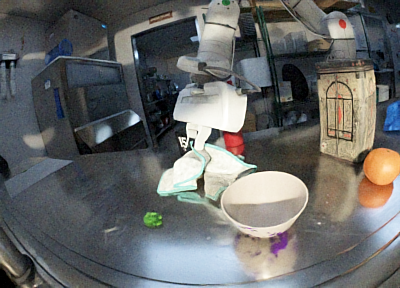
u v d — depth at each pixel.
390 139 0.222
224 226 0.181
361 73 0.180
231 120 0.241
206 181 0.277
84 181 0.339
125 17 2.313
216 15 0.301
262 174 0.208
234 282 0.097
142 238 0.167
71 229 0.159
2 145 0.621
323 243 0.110
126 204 0.247
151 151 0.521
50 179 0.343
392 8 1.806
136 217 0.212
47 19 1.210
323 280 0.060
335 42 0.346
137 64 2.508
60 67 1.051
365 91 0.184
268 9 1.776
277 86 1.797
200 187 0.283
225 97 0.241
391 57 2.120
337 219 0.131
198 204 0.235
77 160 0.519
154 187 0.301
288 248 0.122
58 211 0.197
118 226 0.188
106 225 0.186
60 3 1.111
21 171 0.381
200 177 0.305
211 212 0.213
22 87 0.983
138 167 0.407
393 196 0.105
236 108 0.248
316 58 2.307
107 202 0.251
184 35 4.359
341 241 0.100
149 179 0.336
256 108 2.522
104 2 1.631
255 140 0.454
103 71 1.776
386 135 0.244
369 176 0.152
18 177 0.325
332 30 0.339
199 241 0.160
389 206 0.097
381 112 0.373
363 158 0.209
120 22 2.333
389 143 0.212
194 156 0.337
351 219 0.120
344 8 1.480
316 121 0.482
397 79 2.182
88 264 0.091
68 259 0.086
